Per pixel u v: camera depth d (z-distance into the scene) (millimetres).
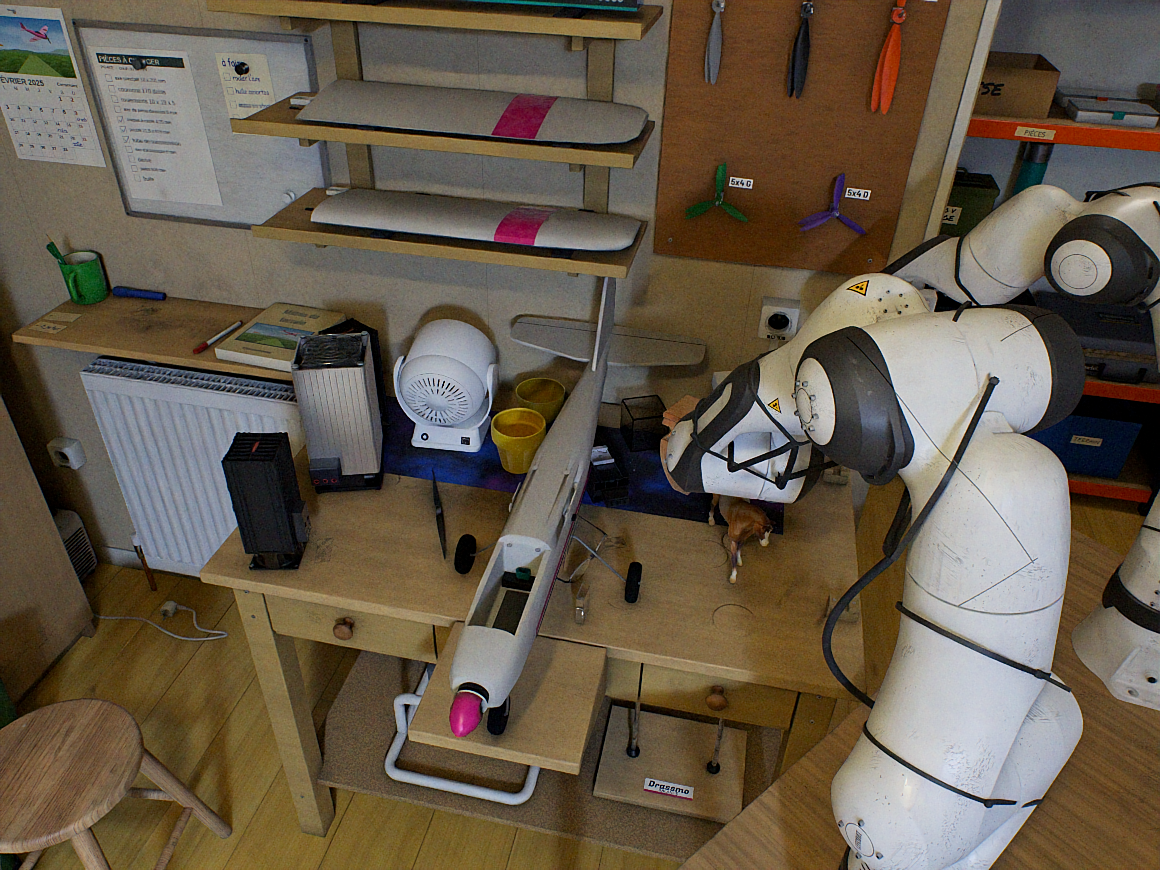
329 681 2216
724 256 1595
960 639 618
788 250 1564
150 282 1946
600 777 1781
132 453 2118
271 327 1795
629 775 1786
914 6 1312
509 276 1747
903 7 1316
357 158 1644
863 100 1399
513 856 1848
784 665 1275
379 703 1937
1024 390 631
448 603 1360
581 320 1769
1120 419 2880
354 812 1921
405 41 1531
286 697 1602
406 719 1845
